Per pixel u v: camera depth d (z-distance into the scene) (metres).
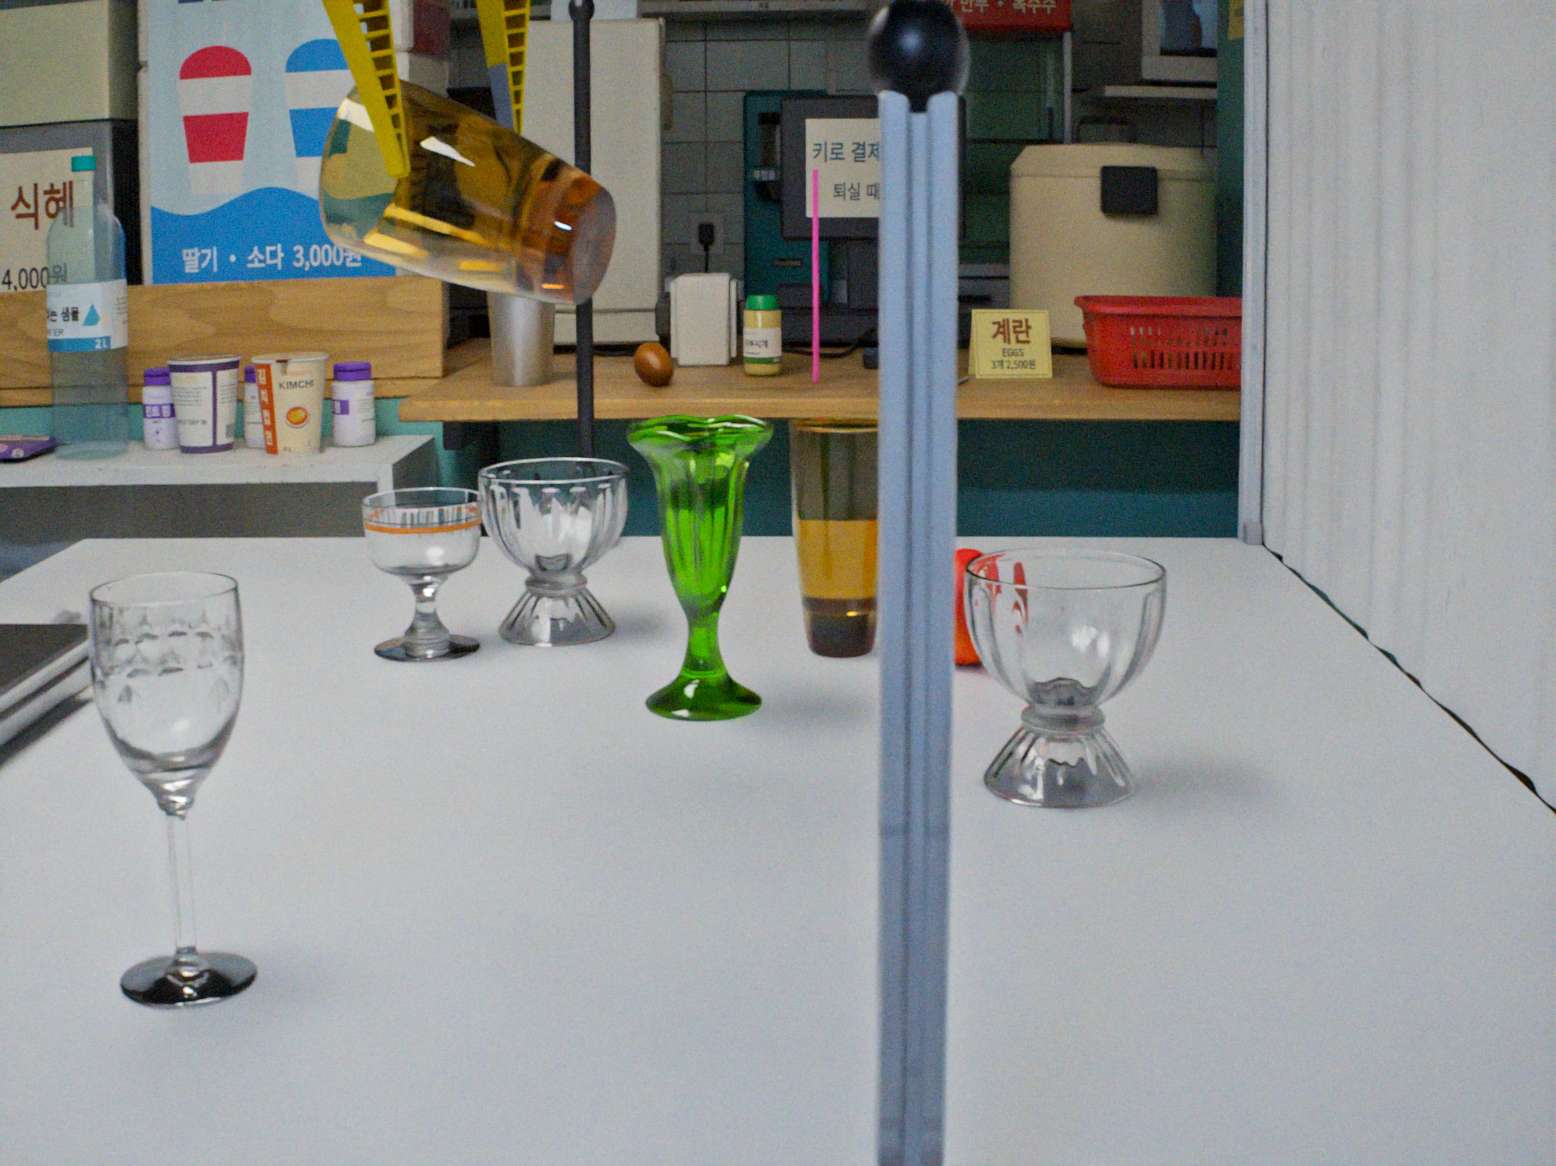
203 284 2.451
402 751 1.269
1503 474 1.216
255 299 2.449
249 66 2.526
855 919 0.978
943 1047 0.526
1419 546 1.419
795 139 2.795
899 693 0.512
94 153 2.553
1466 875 1.013
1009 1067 0.809
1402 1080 0.779
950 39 0.485
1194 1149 0.732
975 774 1.213
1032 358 2.409
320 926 0.967
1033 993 0.884
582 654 1.527
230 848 1.080
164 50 2.527
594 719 1.344
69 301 2.267
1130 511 2.447
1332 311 1.689
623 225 2.718
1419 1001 0.856
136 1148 0.731
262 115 2.536
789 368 2.524
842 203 2.806
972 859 1.062
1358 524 1.599
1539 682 1.160
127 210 2.624
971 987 0.892
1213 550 1.931
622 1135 0.754
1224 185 2.921
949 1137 0.749
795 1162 0.732
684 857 1.070
